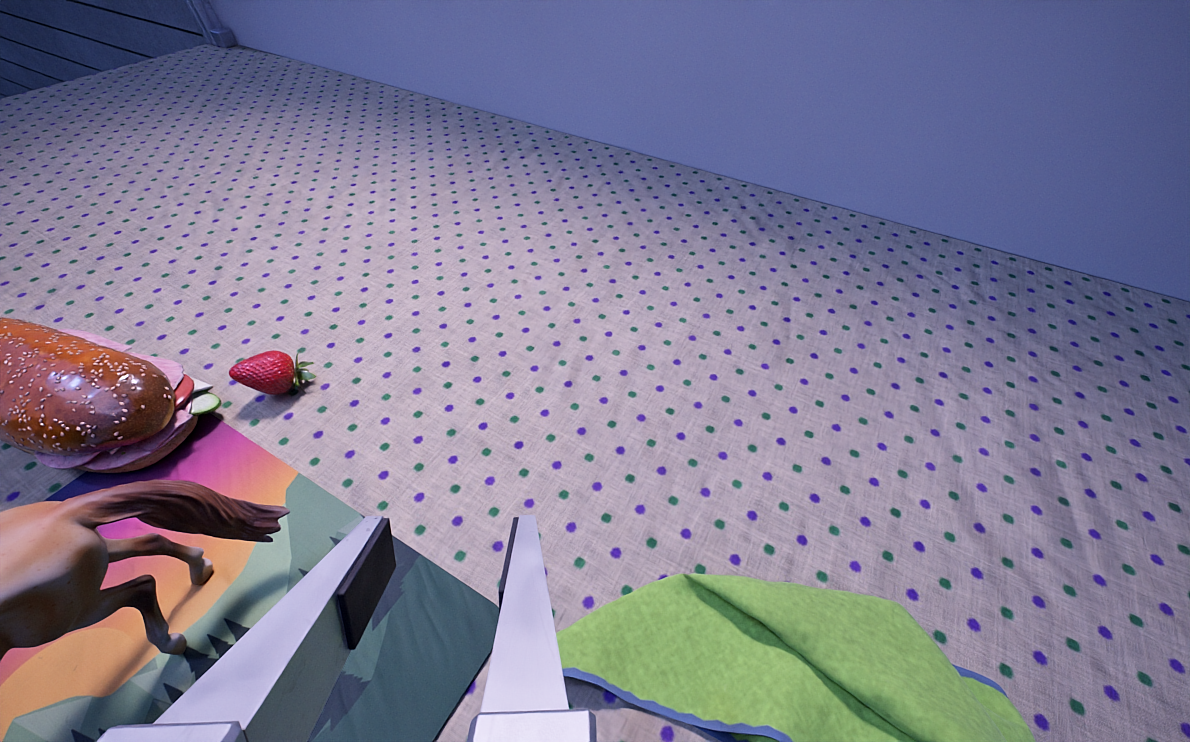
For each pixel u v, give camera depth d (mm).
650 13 567
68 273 496
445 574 304
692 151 653
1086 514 341
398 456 362
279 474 348
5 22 1818
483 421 384
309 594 123
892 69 490
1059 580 311
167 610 288
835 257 537
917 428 387
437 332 449
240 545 314
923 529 331
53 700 258
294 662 107
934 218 561
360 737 250
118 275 495
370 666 271
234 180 625
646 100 638
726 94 584
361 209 585
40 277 491
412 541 320
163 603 290
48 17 1629
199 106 777
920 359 437
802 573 311
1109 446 379
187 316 457
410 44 768
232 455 357
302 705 110
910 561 317
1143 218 471
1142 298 499
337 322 455
